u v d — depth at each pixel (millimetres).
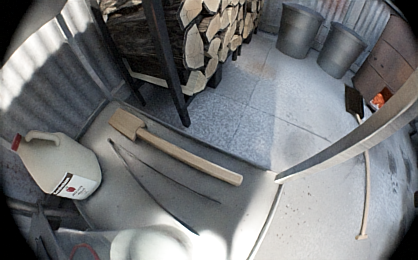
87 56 374
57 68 262
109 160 352
